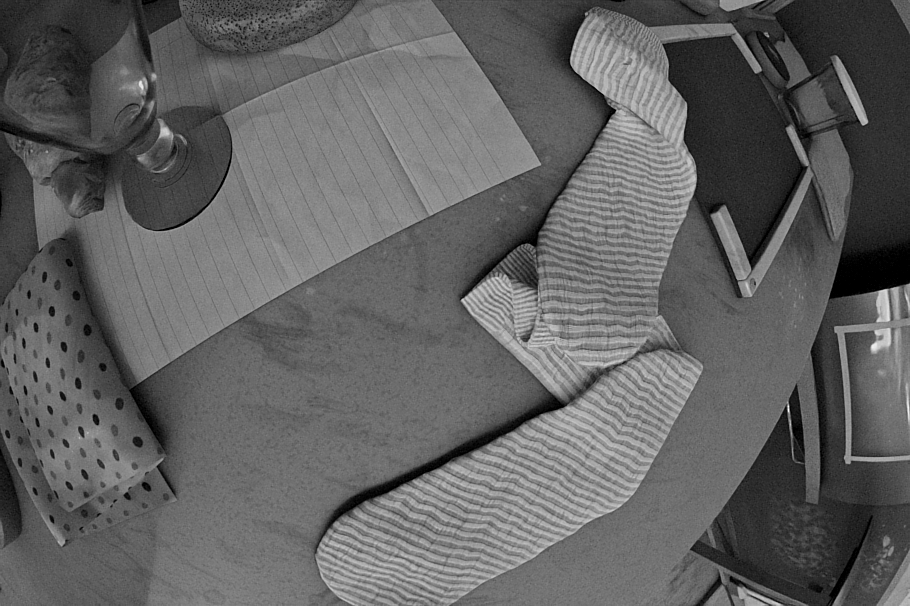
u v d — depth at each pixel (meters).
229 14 0.106
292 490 0.120
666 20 0.229
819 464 0.582
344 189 0.139
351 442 0.130
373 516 0.123
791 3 0.347
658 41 0.193
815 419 0.573
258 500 0.115
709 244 0.201
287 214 0.131
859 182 0.421
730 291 0.204
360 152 0.142
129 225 0.109
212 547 0.104
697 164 0.202
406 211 0.146
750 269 0.196
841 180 0.349
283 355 0.126
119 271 0.106
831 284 0.285
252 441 0.118
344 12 0.140
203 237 0.120
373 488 0.130
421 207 0.148
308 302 0.131
